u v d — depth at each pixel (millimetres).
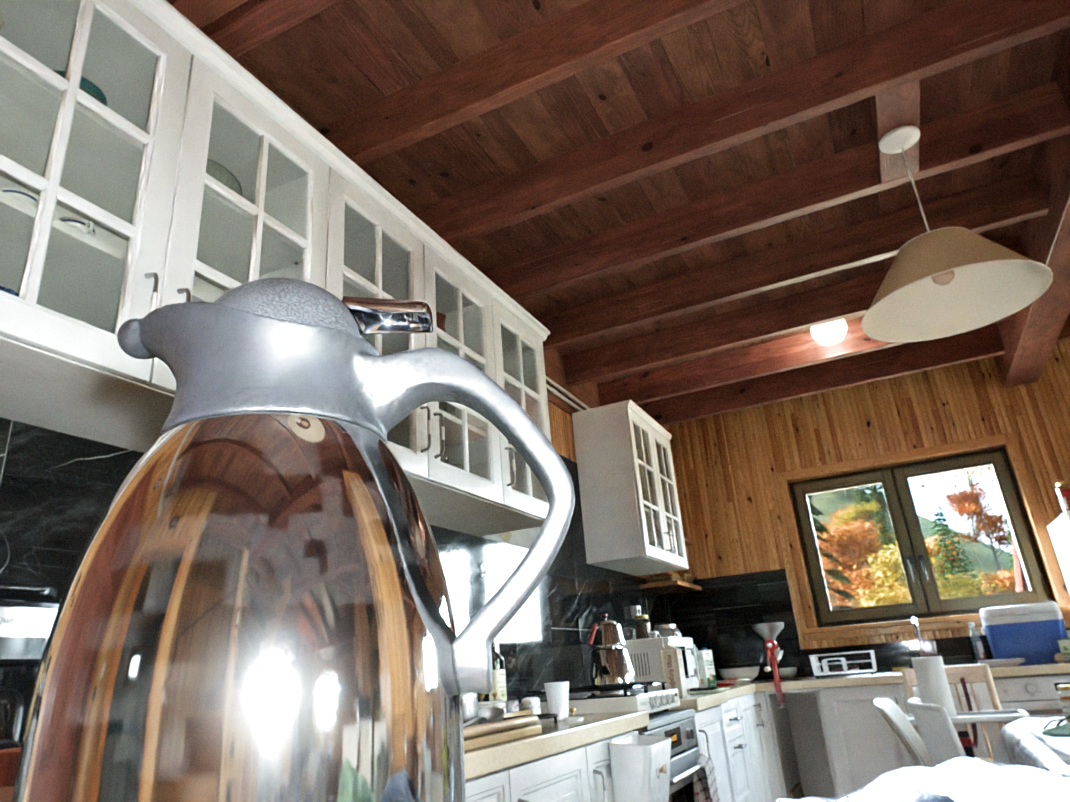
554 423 3834
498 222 2596
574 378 4089
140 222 1326
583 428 4026
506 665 2808
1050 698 3427
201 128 1515
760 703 3969
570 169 2507
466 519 2526
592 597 3741
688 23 1849
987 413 4409
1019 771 234
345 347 300
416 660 244
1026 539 4166
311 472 253
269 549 230
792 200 2677
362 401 300
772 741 3889
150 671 210
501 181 2634
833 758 3741
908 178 2530
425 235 2260
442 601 273
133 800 197
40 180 1170
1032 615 3760
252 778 202
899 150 2332
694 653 3715
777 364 4135
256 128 1678
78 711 211
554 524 286
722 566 4834
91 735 206
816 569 4610
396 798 221
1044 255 2968
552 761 1738
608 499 3836
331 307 309
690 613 4829
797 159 2673
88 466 1487
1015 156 2751
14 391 1256
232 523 233
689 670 3697
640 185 2754
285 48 2049
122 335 318
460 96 2087
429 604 261
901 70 2075
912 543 4419
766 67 2245
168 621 216
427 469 1995
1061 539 3819
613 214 2912
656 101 2346
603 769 2009
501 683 2507
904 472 4550
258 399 271
